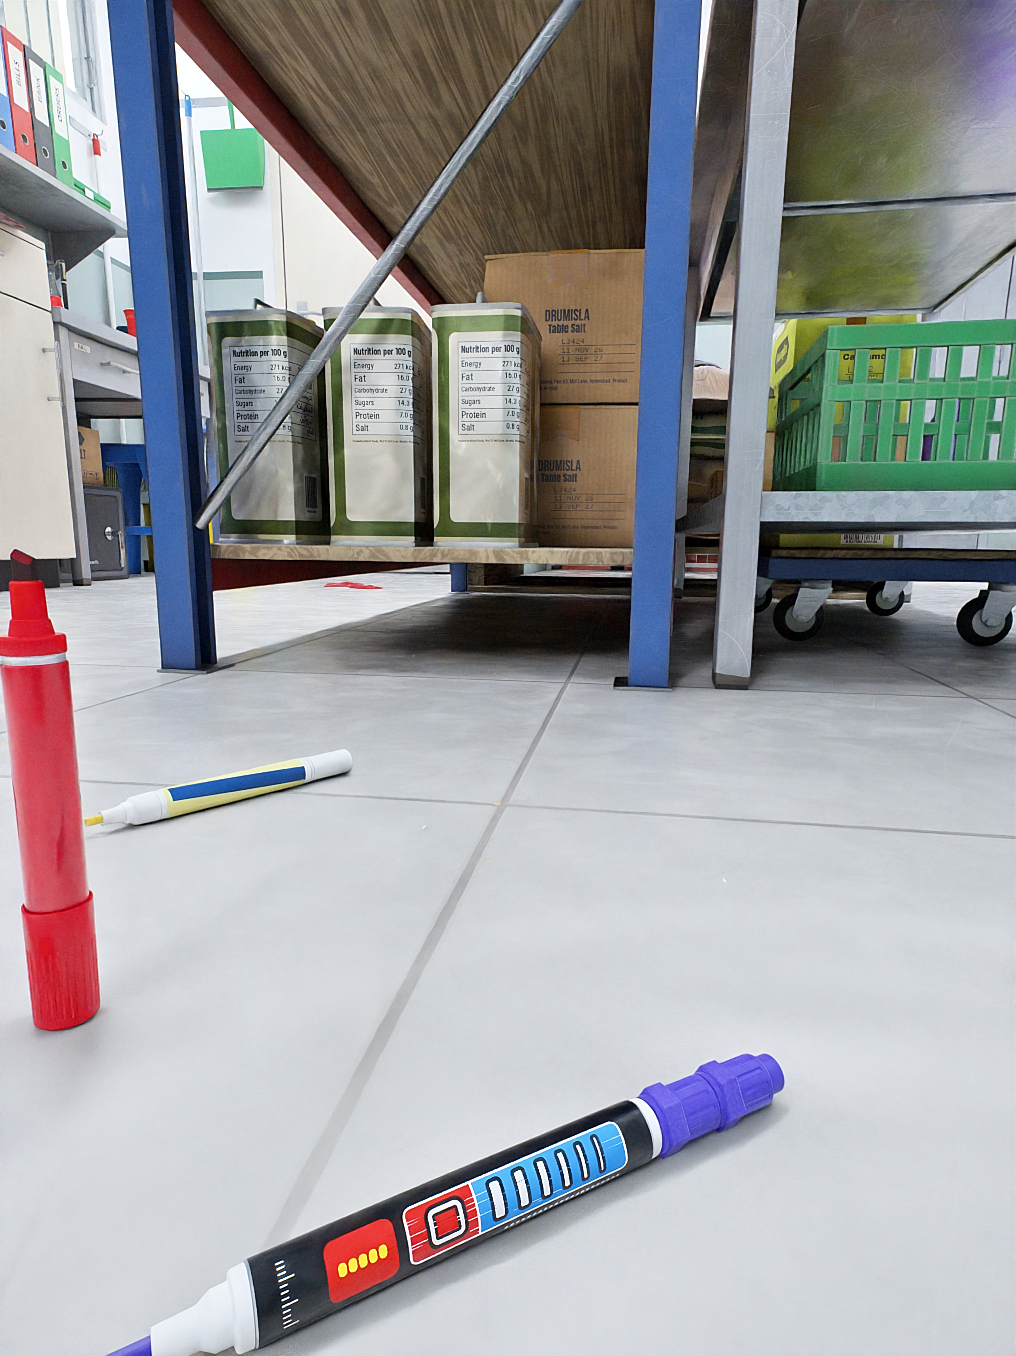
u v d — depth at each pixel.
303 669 0.905
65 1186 0.187
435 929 0.306
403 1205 0.164
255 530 0.906
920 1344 0.153
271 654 1.017
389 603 1.835
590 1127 0.186
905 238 1.452
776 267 0.736
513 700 0.744
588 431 1.011
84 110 3.017
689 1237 0.174
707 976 0.276
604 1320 0.156
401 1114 0.209
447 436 0.856
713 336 3.941
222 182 3.123
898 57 0.921
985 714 0.708
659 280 0.732
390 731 0.619
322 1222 0.177
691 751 0.570
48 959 0.237
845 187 1.246
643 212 1.374
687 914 0.321
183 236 0.822
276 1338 0.148
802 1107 0.214
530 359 0.882
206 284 3.258
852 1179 0.191
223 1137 0.201
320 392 0.937
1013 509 0.776
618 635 1.266
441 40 0.916
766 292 0.741
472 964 0.282
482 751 0.564
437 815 0.432
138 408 2.780
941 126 1.070
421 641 1.164
